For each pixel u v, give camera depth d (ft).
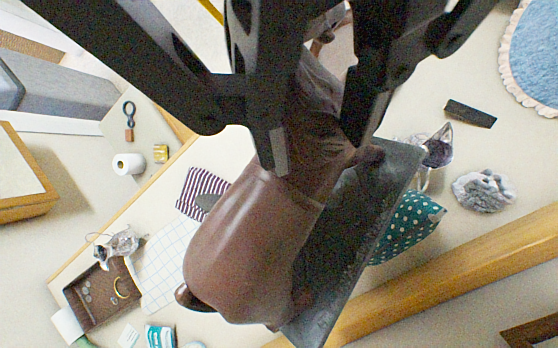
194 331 2.024
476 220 1.312
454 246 1.357
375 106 0.311
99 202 3.604
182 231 1.949
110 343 2.360
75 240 3.059
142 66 0.171
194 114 0.219
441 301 1.201
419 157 0.746
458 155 1.306
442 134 1.049
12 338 2.235
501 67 1.198
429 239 1.392
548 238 1.051
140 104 3.768
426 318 1.190
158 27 0.183
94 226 3.334
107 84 5.581
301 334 0.610
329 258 0.685
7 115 3.568
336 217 0.744
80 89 4.761
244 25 0.204
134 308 2.219
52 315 2.508
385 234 1.150
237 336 1.892
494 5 0.242
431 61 1.301
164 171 1.958
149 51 0.165
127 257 2.175
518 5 1.177
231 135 1.728
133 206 2.099
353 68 0.328
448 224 1.355
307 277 0.681
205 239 0.412
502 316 0.982
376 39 0.287
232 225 0.396
